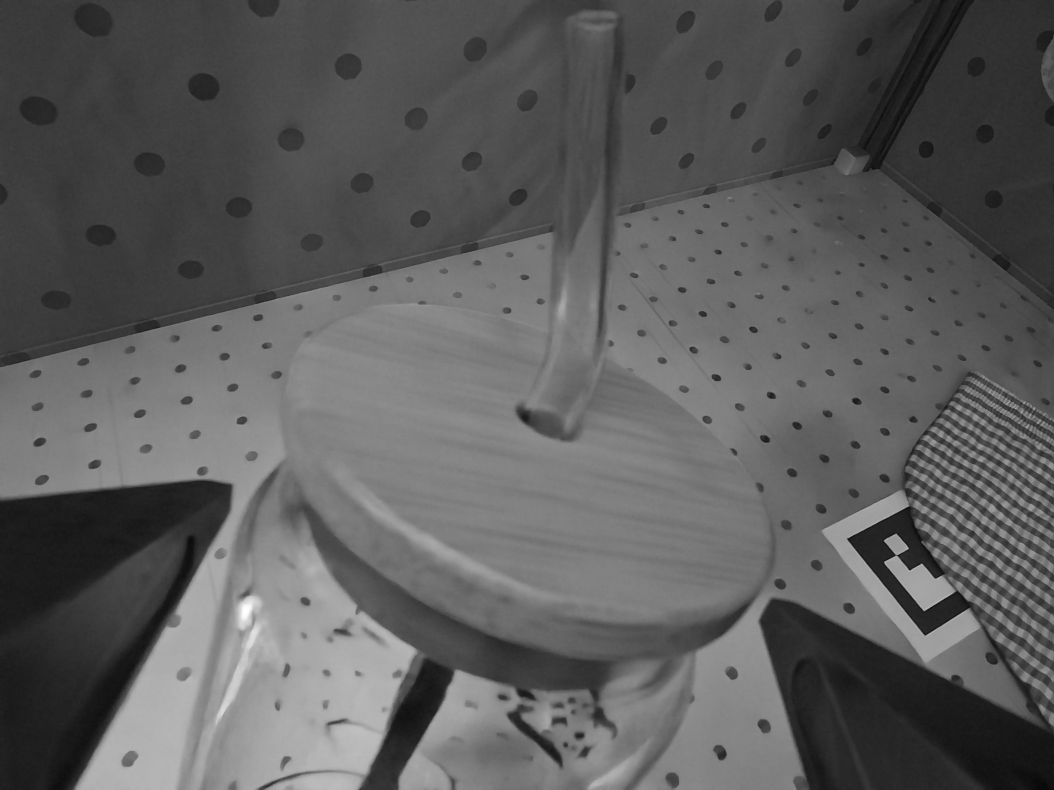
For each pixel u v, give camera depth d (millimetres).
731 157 530
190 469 354
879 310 482
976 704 79
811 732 87
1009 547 365
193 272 394
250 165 361
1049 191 480
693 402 414
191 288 402
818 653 88
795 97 511
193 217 369
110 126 316
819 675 88
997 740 70
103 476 347
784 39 462
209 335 412
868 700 77
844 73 515
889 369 446
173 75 312
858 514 374
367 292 447
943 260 526
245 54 319
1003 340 475
